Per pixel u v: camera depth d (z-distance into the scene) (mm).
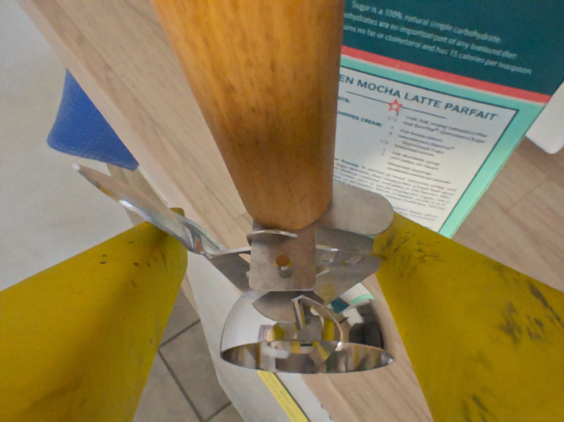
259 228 100
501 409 54
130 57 318
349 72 165
